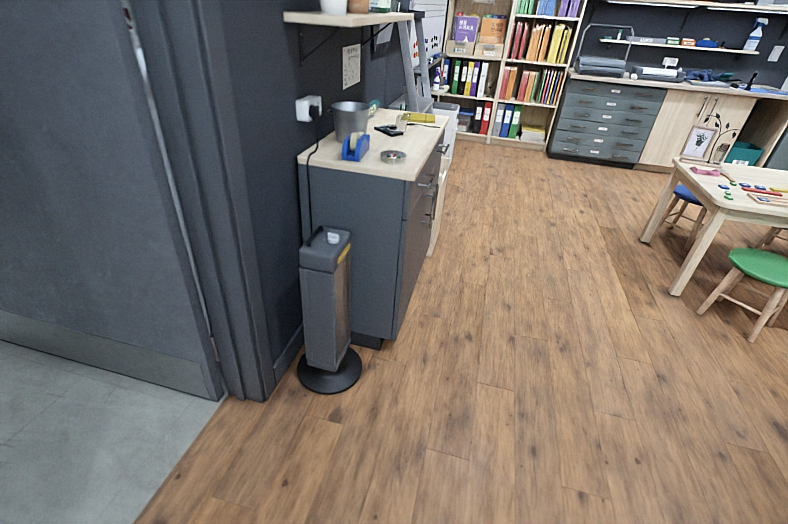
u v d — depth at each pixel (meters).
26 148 1.014
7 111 0.966
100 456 1.245
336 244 1.241
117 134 0.916
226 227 1.043
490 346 1.746
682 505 1.223
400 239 1.368
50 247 1.202
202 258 1.127
